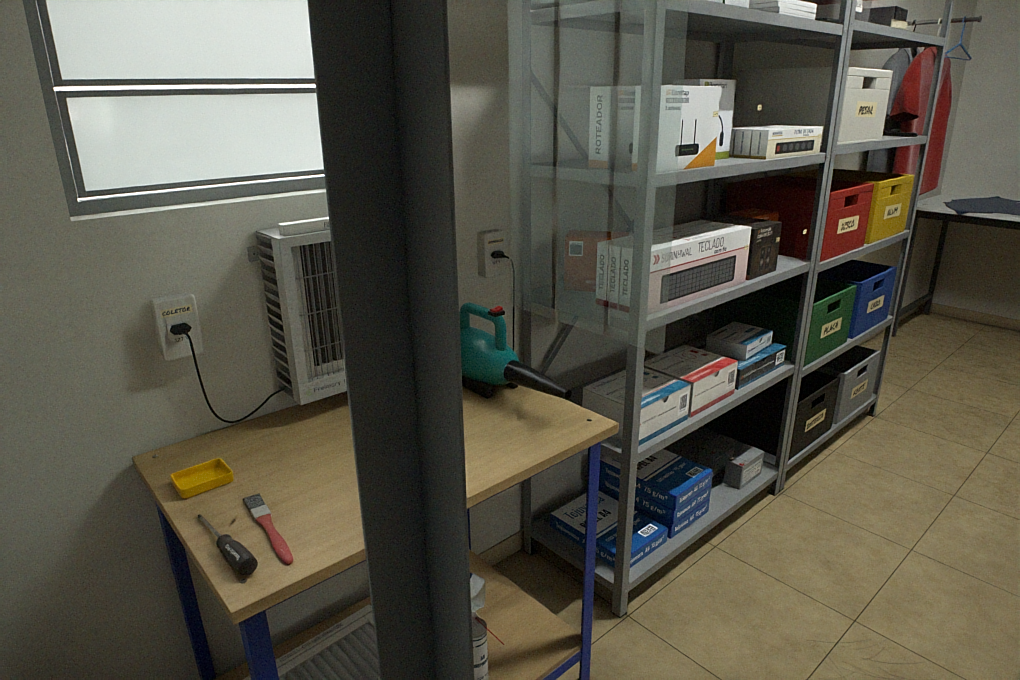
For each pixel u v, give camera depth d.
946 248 4.198
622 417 1.698
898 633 1.740
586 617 1.502
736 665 1.656
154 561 1.313
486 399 1.443
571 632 1.566
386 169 0.219
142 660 1.348
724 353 2.093
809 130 1.871
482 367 1.427
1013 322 4.003
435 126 0.203
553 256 1.872
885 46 2.569
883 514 2.248
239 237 1.266
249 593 0.876
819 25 1.734
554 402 1.425
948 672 1.612
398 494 0.260
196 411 1.296
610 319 1.581
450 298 0.219
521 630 1.575
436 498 0.260
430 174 0.211
